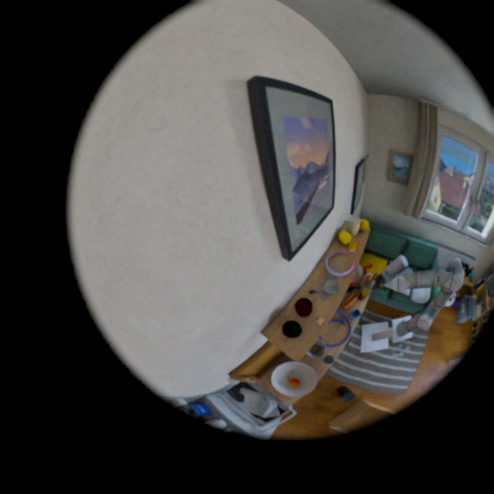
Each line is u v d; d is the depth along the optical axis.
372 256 1.384
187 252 0.143
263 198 0.242
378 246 1.426
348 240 0.677
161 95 0.056
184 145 0.110
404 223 1.368
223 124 0.141
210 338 0.184
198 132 0.118
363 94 0.775
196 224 0.150
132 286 0.061
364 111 0.851
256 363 0.388
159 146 0.084
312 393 0.402
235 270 0.226
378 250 1.437
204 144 0.131
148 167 0.080
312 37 0.167
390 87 0.572
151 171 0.085
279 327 0.388
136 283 0.068
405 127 0.859
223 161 0.161
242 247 0.229
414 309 0.771
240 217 0.211
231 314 0.236
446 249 0.849
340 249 0.690
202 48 0.052
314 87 0.260
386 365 0.444
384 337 0.646
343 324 0.672
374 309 1.191
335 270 0.586
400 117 0.839
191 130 0.110
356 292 0.869
